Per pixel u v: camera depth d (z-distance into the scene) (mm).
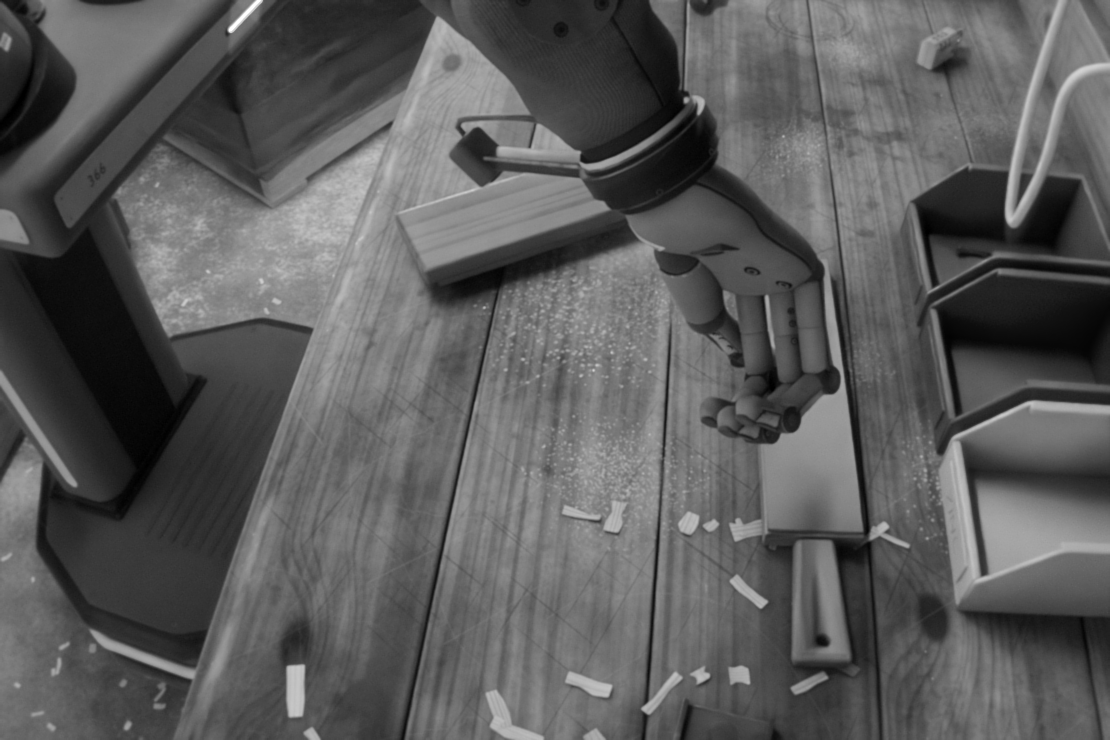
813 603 549
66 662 1489
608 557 588
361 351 700
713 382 675
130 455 1389
